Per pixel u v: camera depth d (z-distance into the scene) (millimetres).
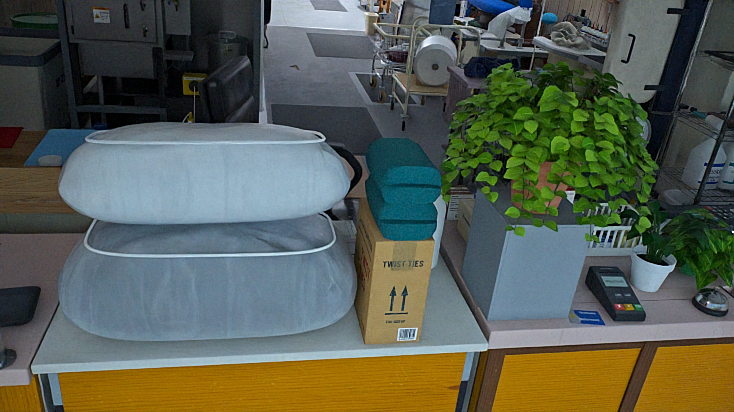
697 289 1610
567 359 1505
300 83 6300
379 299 1245
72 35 3589
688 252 1645
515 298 1395
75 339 1223
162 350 1218
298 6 10983
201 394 1278
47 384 1254
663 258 1619
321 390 1335
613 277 1539
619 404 1620
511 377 1497
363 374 1336
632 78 3323
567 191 1680
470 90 3870
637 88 3363
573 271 1390
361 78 6702
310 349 1263
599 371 1546
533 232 1319
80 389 1215
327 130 5042
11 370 1132
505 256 1335
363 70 7070
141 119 4172
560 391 1553
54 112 3895
